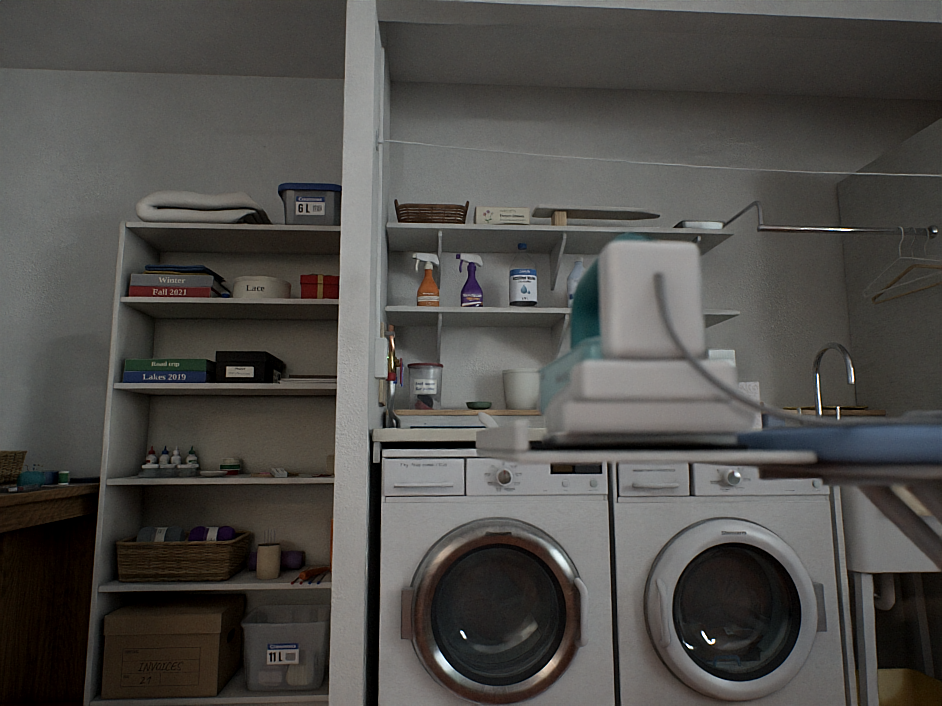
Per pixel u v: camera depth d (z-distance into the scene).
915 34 1.969
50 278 2.420
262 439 2.377
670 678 1.639
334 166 2.557
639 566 1.674
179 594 2.281
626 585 1.665
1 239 2.428
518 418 2.300
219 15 2.219
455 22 1.910
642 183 2.633
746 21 1.908
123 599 2.167
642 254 0.389
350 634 1.556
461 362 2.477
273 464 2.366
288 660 2.035
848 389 2.565
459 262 2.534
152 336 2.387
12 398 2.348
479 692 1.559
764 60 2.490
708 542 1.648
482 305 2.331
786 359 2.566
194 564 2.055
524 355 2.498
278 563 2.120
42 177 2.473
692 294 0.387
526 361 2.495
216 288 2.252
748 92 2.718
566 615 1.605
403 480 1.662
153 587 2.008
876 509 1.725
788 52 2.439
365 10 1.794
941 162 2.137
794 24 1.922
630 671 1.635
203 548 2.058
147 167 2.506
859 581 1.729
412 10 1.856
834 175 2.696
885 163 2.398
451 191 2.574
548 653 1.601
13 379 2.358
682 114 2.690
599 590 1.658
